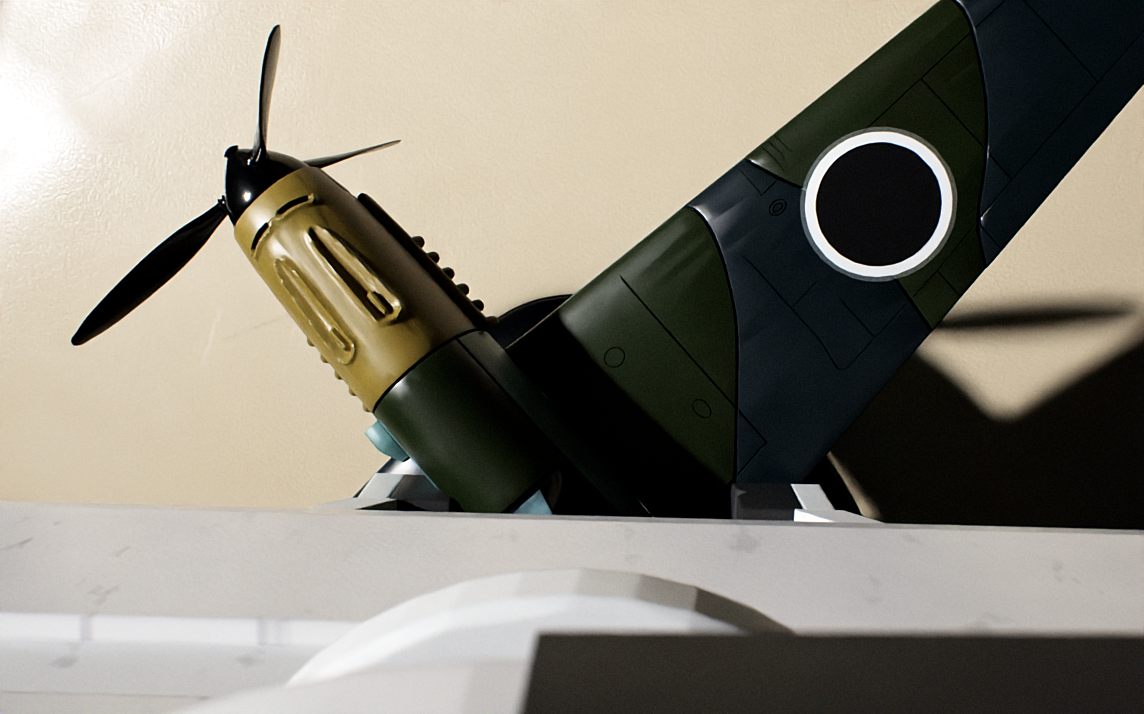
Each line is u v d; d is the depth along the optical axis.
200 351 0.285
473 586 0.090
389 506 0.181
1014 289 0.262
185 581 0.123
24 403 0.291
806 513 0.179
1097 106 0.187
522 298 0.275
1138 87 0.186
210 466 0.286
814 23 0.265
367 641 0.087
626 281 0.200
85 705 0.096
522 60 0.274
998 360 0.263
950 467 0.265
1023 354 0.262
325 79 0.279
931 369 0.265
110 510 0.144
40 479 0.291
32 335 0.290
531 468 0.180
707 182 0.269
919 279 0.193
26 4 0.288
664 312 0.198
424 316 0.185
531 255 0.275
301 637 0.114
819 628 0.115
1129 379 0.259
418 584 0.124
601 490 0.185
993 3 0.187
